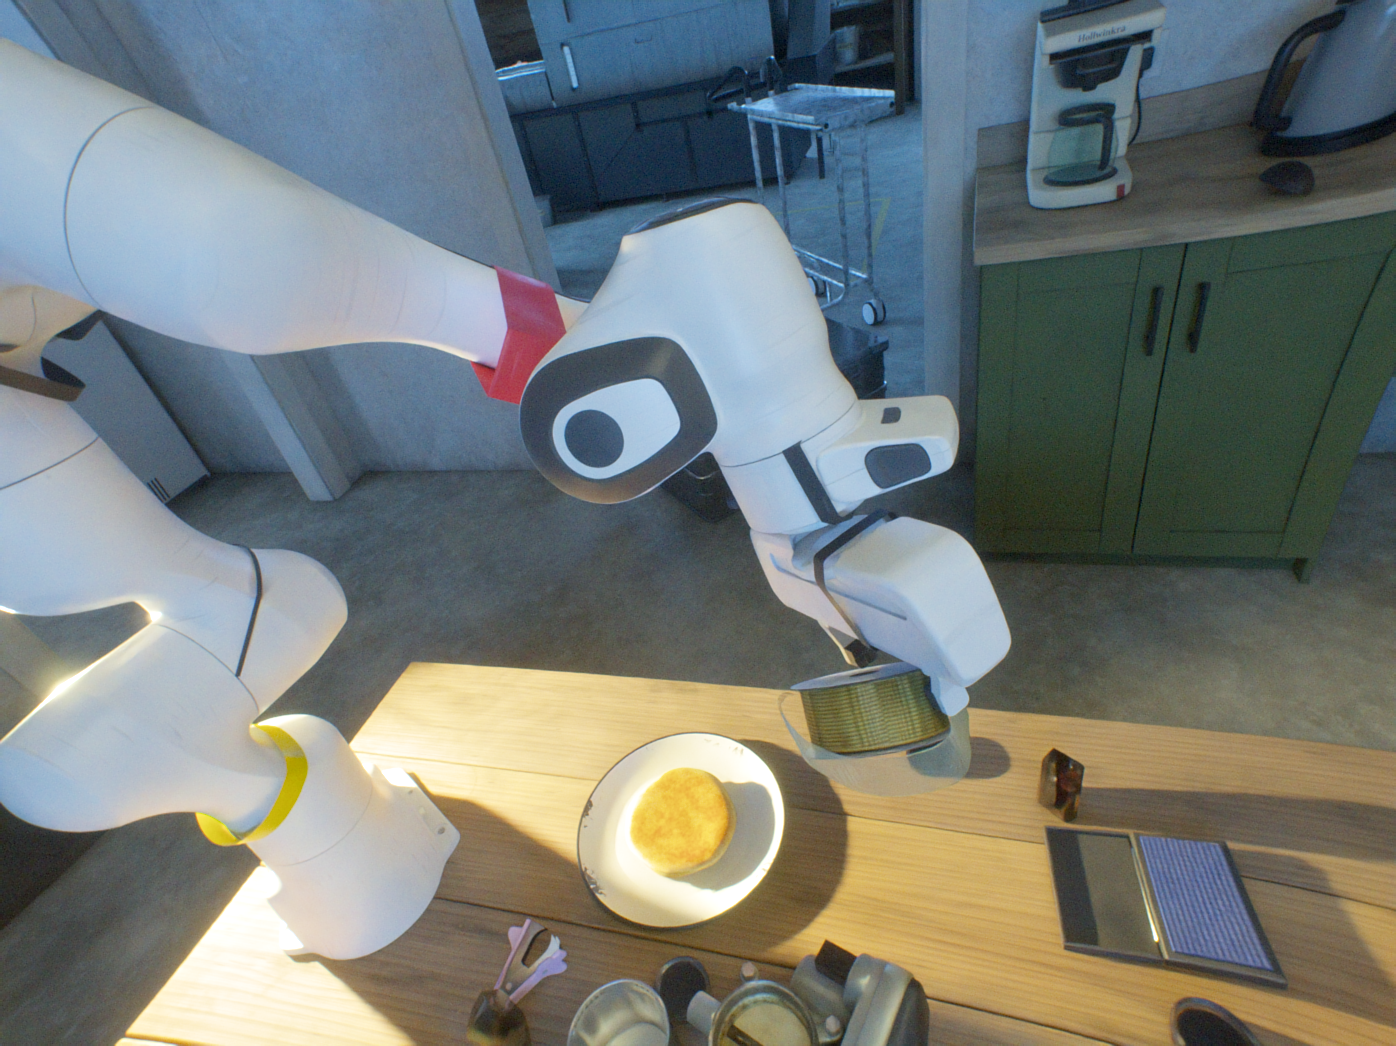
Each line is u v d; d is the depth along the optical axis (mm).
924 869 748
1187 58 1827
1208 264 1535
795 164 5800
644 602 2325
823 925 725
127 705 575
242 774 638
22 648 2228
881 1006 566
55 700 577
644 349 395
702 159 5871
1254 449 1735
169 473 3377
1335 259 1494
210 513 3347
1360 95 1549
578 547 2624
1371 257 1483
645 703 980
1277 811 735
